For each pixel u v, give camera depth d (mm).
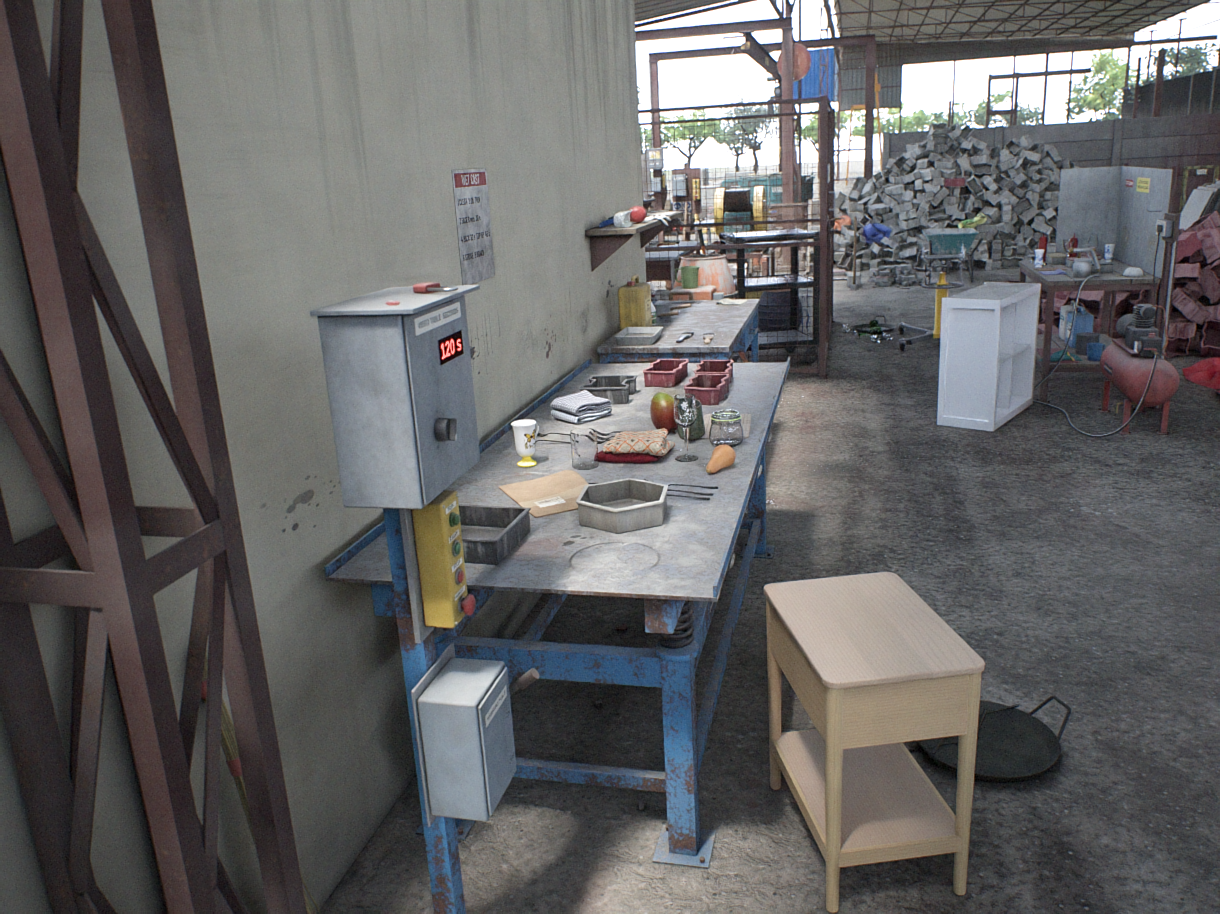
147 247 1399
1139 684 3106
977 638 3451
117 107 1662
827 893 2240
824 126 7016
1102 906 2222
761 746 2894
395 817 2669
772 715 2627
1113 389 6705
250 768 1635
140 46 1319
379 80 2571
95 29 1612
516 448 2978
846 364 7955
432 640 1945
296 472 2215
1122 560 4015
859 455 5581
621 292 4814
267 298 2095
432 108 2894
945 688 2115
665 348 4508
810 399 6901
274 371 2125
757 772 2774
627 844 2511
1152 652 3293
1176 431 5691
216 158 1921
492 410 3413
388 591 2242
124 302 1305
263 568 2096
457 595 1869
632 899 2323
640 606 3848
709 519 2470
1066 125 16231
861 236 14097
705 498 2608
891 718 2120
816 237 7768
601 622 3732
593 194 4680
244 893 2048
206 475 1487
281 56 2133
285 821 1689
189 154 1844
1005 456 5417
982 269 13267
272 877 1694
